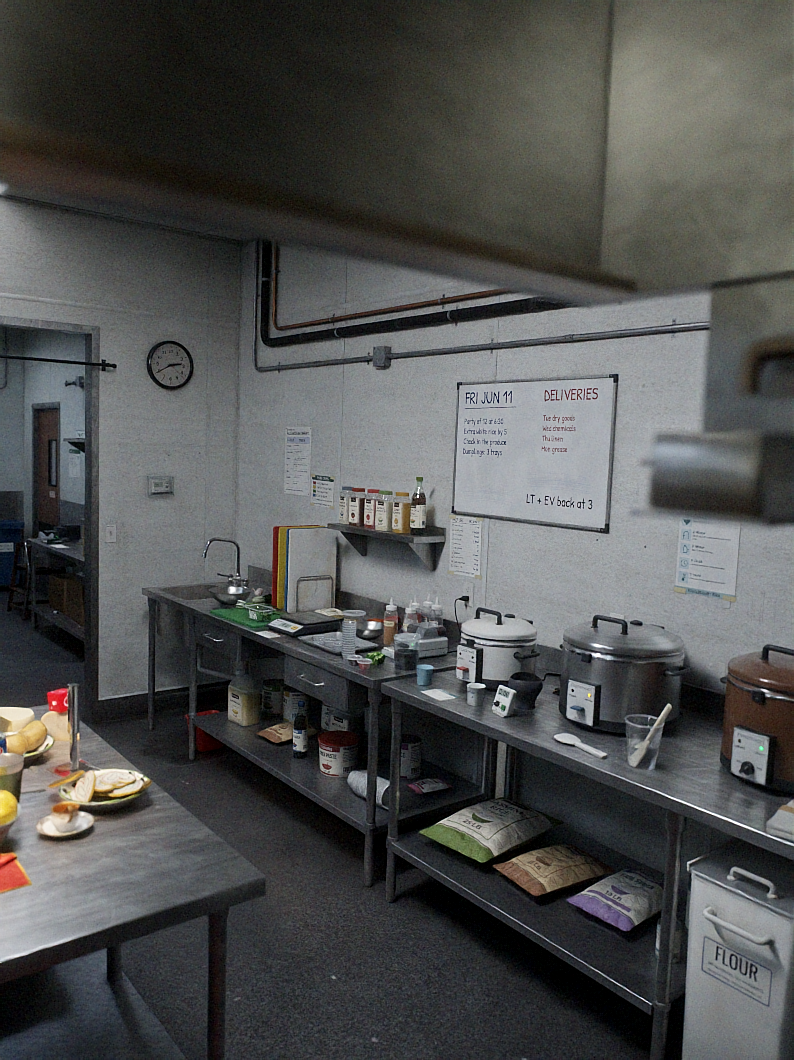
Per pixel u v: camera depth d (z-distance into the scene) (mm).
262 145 698
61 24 592
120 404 5281
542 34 883
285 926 3190
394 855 3362
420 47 787
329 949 3054
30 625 8076
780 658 2451
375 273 4528
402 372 4374
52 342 9021
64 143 550
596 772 2499
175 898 1771
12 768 2072
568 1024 2692
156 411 5430
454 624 4071
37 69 586
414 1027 2653
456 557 4089
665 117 896
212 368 5641
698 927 2263
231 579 5382
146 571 5494
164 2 636
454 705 3061
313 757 4236
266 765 4122
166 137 647
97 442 5212
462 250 771
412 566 4358
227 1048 2528
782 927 2076
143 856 1945
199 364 5581
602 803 3443
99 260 5113
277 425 5379
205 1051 2511
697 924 2265
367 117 759
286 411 5288
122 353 5257
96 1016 2296
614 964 2590
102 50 611
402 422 4387
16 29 575
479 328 3920
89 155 561
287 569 4607
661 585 3194
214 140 672
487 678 3237
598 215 965
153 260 5320
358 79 749
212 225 700
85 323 5099
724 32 840
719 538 2997
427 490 4247
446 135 817
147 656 5555
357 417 4697
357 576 4743
